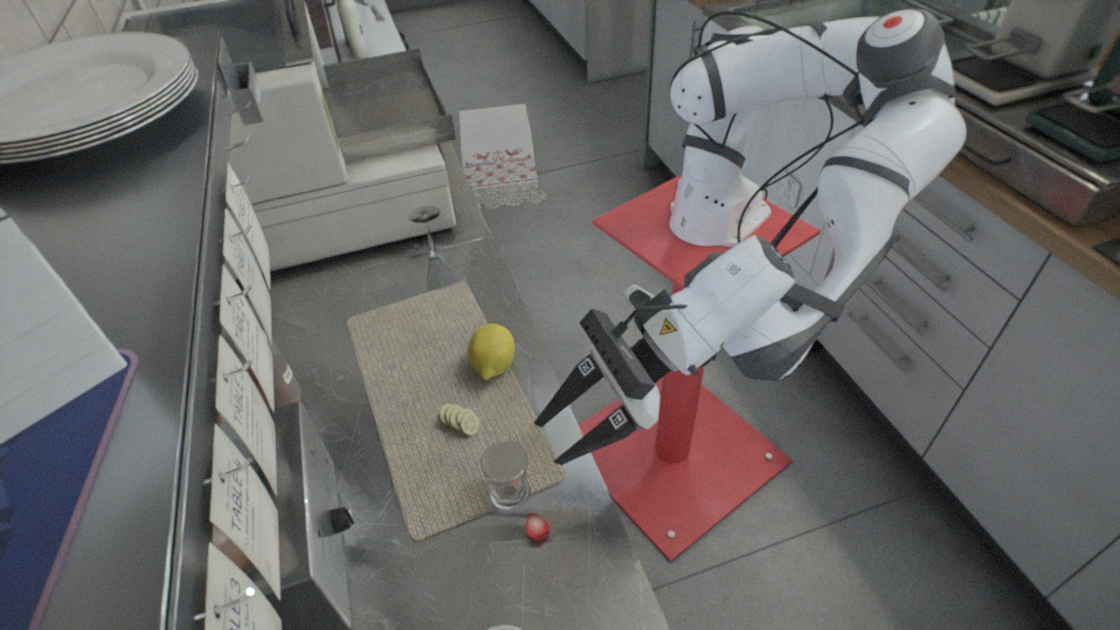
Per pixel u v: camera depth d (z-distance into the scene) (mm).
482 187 3068
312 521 732
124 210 607
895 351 1758
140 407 436
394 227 1288
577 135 3367
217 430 440
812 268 1987
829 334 2025
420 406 1022
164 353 470
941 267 1531
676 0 2407
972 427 1569
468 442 969
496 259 1277
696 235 1327
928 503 1818
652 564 1738
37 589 348
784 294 831
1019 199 1289
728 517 1821
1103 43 1331
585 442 809
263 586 672
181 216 595
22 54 788
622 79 3797
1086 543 1355
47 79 770
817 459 1936
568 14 3753
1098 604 1366
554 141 3337
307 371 1094
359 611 804
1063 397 1318
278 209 1184
